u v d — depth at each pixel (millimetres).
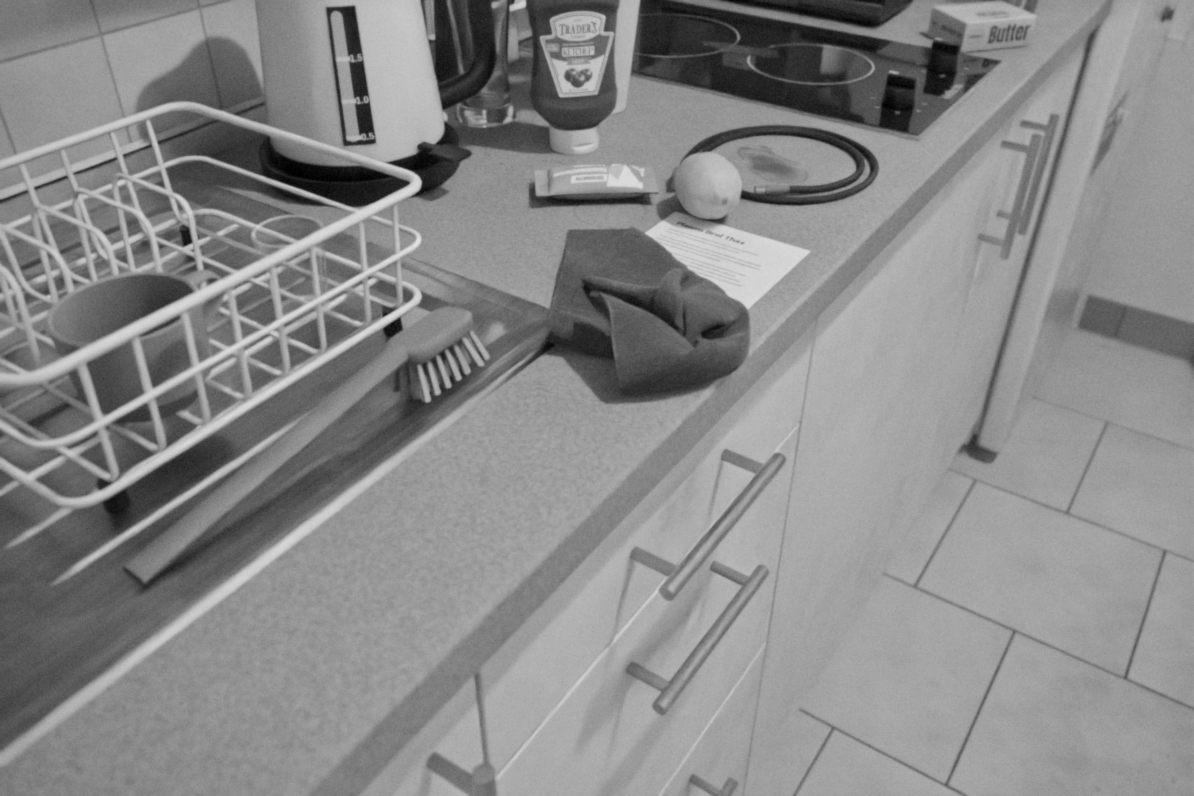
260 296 747
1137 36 1563
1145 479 1972
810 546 1119
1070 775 1445
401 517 553
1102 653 1624
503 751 619
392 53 830
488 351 683
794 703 1351
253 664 472
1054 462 2013
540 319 716
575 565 568
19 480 545
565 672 658
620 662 738
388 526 548
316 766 429
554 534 543
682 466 709
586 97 932
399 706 459
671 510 720
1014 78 1148
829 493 1110
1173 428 2105
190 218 663
